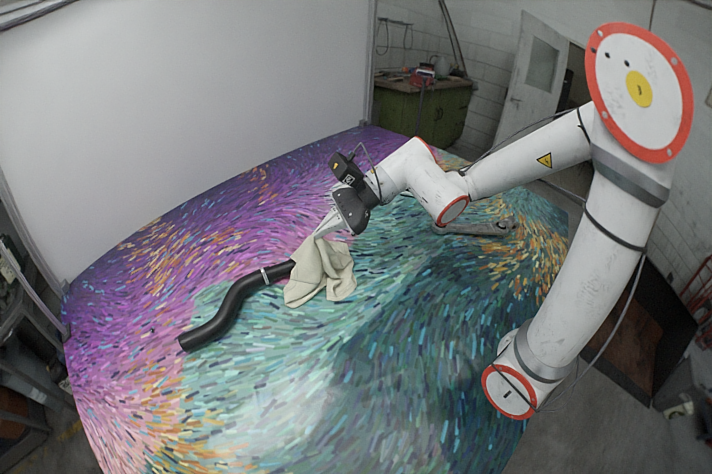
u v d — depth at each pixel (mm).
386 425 388
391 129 2116
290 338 517
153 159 691
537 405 239
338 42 1025
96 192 548
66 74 232
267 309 566
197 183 884
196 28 548
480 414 387
